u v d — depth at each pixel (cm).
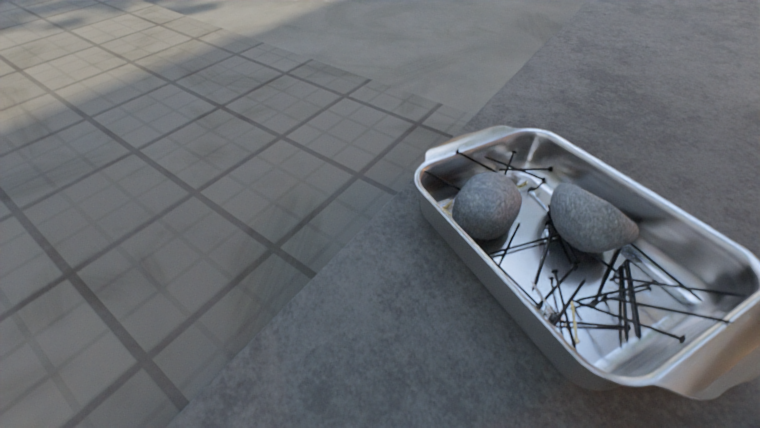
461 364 37.0
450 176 51.7
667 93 74.6
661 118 68.2
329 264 45.9
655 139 63.5
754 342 29.2
